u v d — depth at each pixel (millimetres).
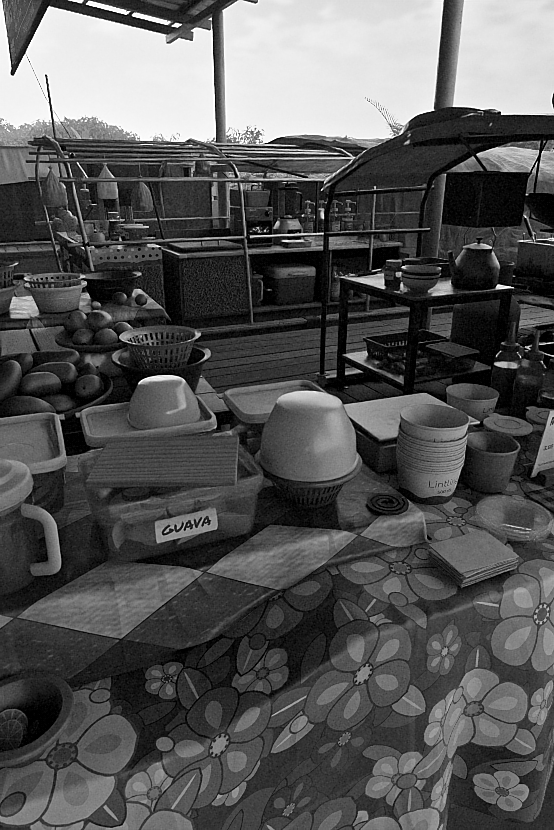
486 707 872
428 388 2823
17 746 656
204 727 721
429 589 829
